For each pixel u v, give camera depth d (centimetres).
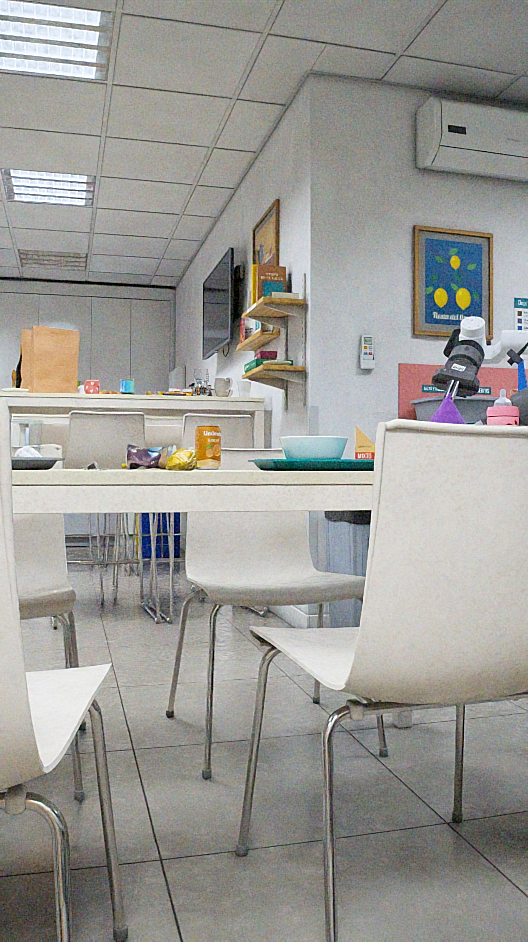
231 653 308.4
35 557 212.9
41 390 392.8
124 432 361.5
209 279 524.6
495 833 153.9
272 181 405.9
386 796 172.5
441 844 149.6
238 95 367.0
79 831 154.4
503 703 241.7
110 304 747.9
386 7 291.4
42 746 85.5
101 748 112.7
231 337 459.2
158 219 552.7
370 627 103.5
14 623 71.3
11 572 70.7
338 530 320.1
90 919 123.2
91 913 124.9
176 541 636.4
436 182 359.0
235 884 134.8
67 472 122.4
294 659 122.8
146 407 389.0
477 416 324.7
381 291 351.7
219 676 273.9
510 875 137.2
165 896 130.6
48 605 170.4
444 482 102.5
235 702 243.3
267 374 359.5
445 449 102.3
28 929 119.8
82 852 145.6
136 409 445.7
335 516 321.5
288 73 343.7
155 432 468.3
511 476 104.9
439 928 121.0
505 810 164.5
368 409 350.0
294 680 269.2
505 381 367.7
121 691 254.2
